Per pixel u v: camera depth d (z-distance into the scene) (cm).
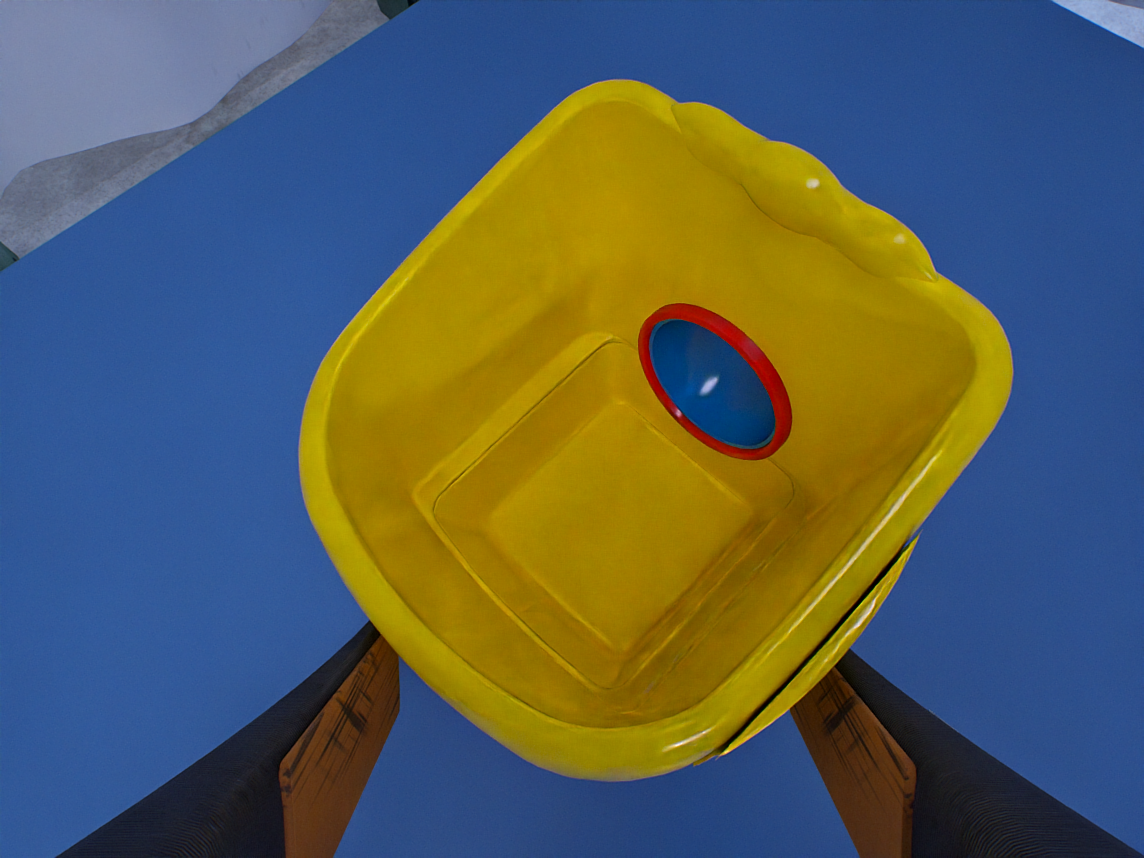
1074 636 19.7
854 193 25.7
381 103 28.5
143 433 23.4
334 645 20.5
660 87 28.1
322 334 24.6
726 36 29.0
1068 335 23.1
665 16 29.6
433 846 18.5
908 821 8.1
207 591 21.3
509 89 28.5
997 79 27.4
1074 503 21.0
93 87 26.5
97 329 25.1
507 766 19.1
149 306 25.3
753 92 27.8
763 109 27.4
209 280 25.6
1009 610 20.0
